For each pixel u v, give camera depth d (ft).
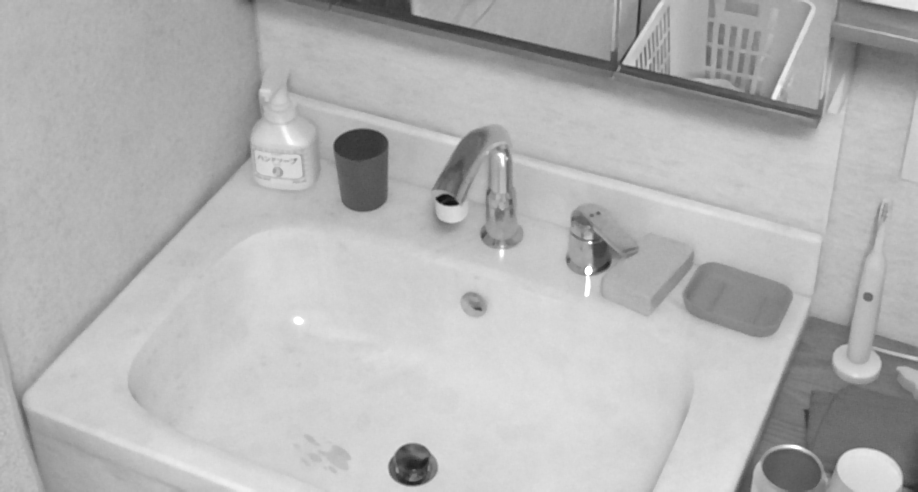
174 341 5.705
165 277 5.818
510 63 5.761
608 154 5.787
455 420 5.846
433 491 5.562
